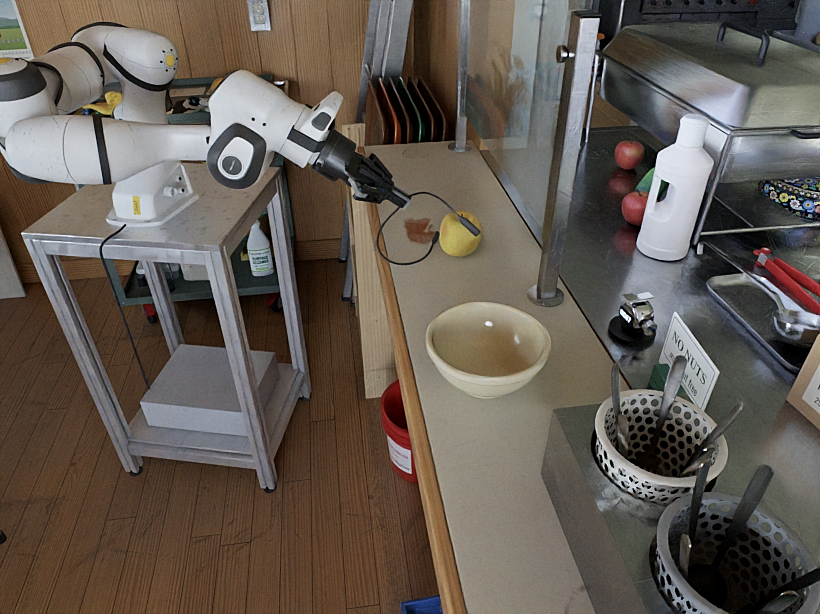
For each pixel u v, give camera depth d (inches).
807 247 42.81
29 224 99.03
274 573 60.71
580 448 22.56
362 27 89.20
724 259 41.48
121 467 71.73
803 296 36.62
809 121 38.09
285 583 59.84
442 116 62.20
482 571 22.89
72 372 85.65
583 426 23.47
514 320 32.19
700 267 40.64
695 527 19.35
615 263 40.87
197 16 85.00
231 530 64.77
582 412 24.08
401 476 70.18
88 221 53.03
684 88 42.64
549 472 25.37
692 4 162.33
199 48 87.49
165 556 62.21
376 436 75.72
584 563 22.18
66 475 70.72
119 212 52.58
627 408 24.24
